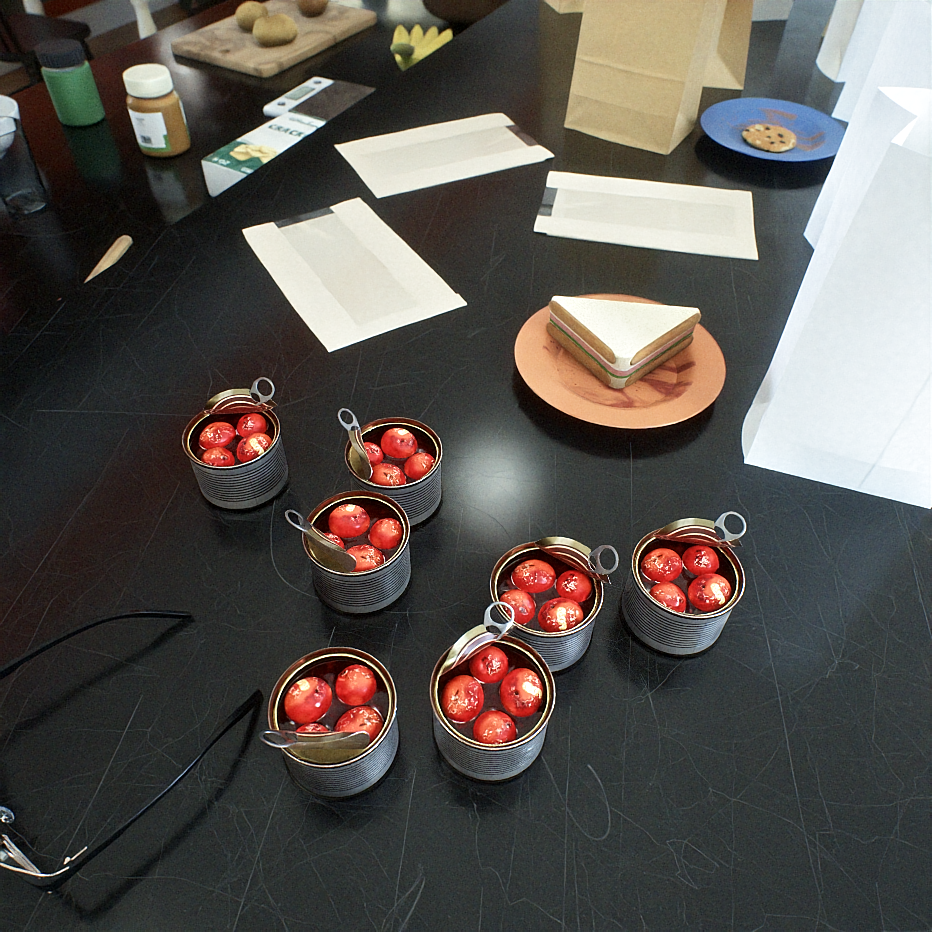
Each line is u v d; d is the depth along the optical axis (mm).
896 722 510
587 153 1062
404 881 442
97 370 743
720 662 539
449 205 963
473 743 442
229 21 1721
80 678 526
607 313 717
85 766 485
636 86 1029
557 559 548
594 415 680
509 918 430
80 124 1392
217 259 875
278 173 1015
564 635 491
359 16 1752
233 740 497
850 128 813
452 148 1065
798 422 618
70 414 701
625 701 518
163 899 435
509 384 735
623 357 688
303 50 1610
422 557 597
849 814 470
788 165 1044
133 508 627
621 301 796
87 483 645
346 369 748
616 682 527
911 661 540
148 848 453
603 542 609
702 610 520
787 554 602
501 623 512
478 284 847
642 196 979
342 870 446
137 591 573
